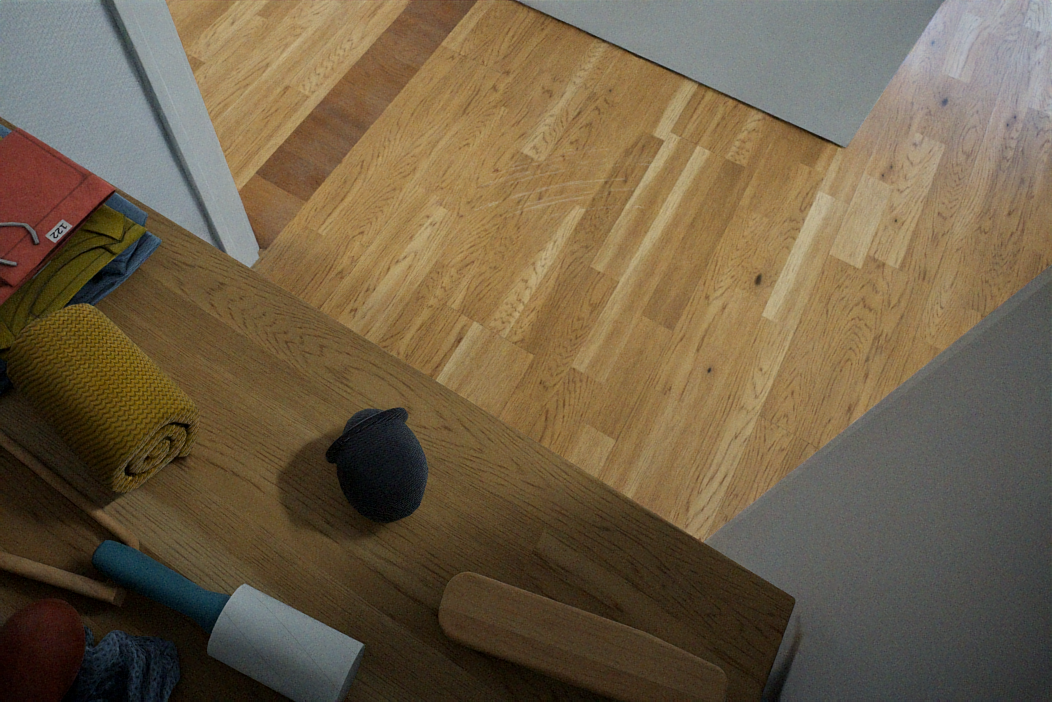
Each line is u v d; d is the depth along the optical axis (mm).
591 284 1768
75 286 766
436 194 1882
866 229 1852
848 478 746
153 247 806
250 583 663
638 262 1798
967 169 1943
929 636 458
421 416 737
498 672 633
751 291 1765
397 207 1862
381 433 664
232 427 729
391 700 622
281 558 673
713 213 1867
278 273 1770
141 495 697
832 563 673
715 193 1896
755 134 1988
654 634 648
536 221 1849
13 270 753
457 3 2195
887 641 505
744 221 1858
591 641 613
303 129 1968
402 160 1930
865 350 1698
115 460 631
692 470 1564
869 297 1763
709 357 1685
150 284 801
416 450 668
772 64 1895
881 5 1645
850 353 1694
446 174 1912
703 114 2017
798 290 1769
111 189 800
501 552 678
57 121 1124
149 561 640
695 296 1757
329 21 2160
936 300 1761
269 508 693
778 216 1866
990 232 1853
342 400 743
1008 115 2031
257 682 627
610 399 1635
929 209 1883
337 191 1882
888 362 1685
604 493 704
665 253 1811
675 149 1960
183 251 821
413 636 645
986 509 469
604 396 1638
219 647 600
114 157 1257
